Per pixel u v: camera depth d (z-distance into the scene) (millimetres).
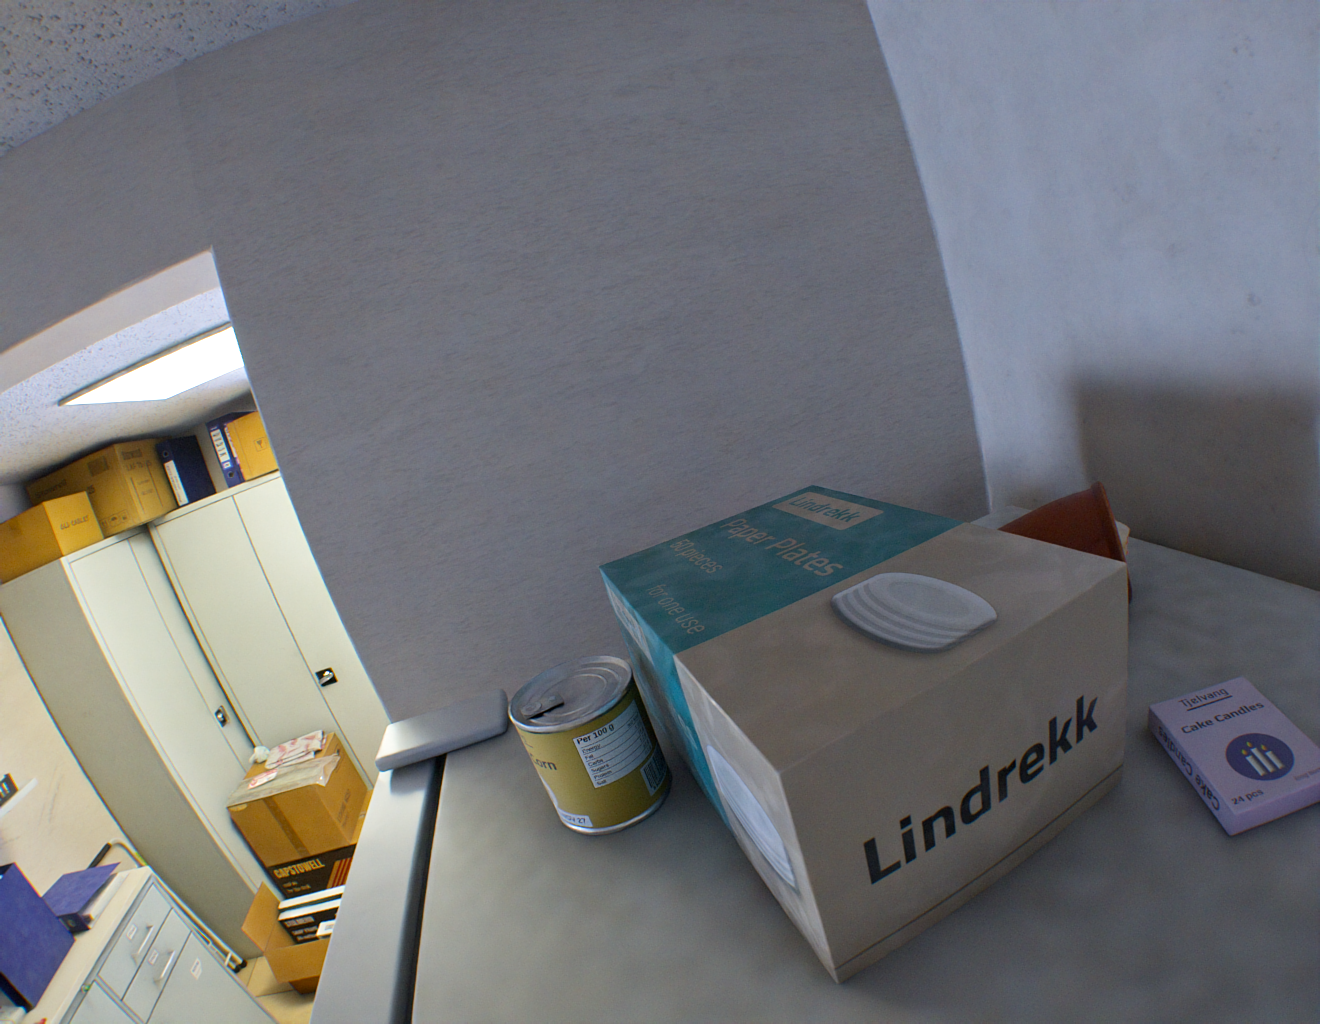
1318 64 223
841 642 238
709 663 251
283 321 492
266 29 427
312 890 2276
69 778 1710
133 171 420
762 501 643
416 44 472
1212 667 295
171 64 403
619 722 325
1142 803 234
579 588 610
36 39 277
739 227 585
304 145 465
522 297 546
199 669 2370
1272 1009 126
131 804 1876
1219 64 282
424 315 526
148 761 1877
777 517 410
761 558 348
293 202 473
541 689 361
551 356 563
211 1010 1441
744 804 237
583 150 533
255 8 391
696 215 572
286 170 465
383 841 367
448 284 527
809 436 644
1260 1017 126
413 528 557
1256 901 165
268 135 453
